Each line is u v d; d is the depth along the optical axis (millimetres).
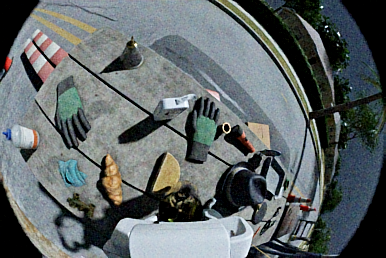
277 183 665
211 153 461
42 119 191
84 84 289
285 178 747
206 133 429
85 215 216
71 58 272
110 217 258
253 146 580
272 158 621
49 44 468
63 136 244
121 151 324
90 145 281
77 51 271
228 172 456
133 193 314
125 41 371
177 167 364
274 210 638
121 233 99
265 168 591
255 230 522
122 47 364
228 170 483
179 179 388
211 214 339
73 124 260
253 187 403
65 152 233
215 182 446
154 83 404
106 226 241
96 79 311
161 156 376
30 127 151
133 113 358
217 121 467
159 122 393
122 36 367
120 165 314
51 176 183
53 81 220
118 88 345
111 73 338
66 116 232
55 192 177
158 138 382
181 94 444
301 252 461
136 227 54
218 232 53
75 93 254
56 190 182
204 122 434
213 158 460
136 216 298
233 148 513
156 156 369
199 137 418
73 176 221
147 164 352
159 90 408
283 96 2878
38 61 405
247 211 505
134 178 326
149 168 352
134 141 347
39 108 185
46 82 200
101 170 284
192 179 408
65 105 230
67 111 234
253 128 1671
